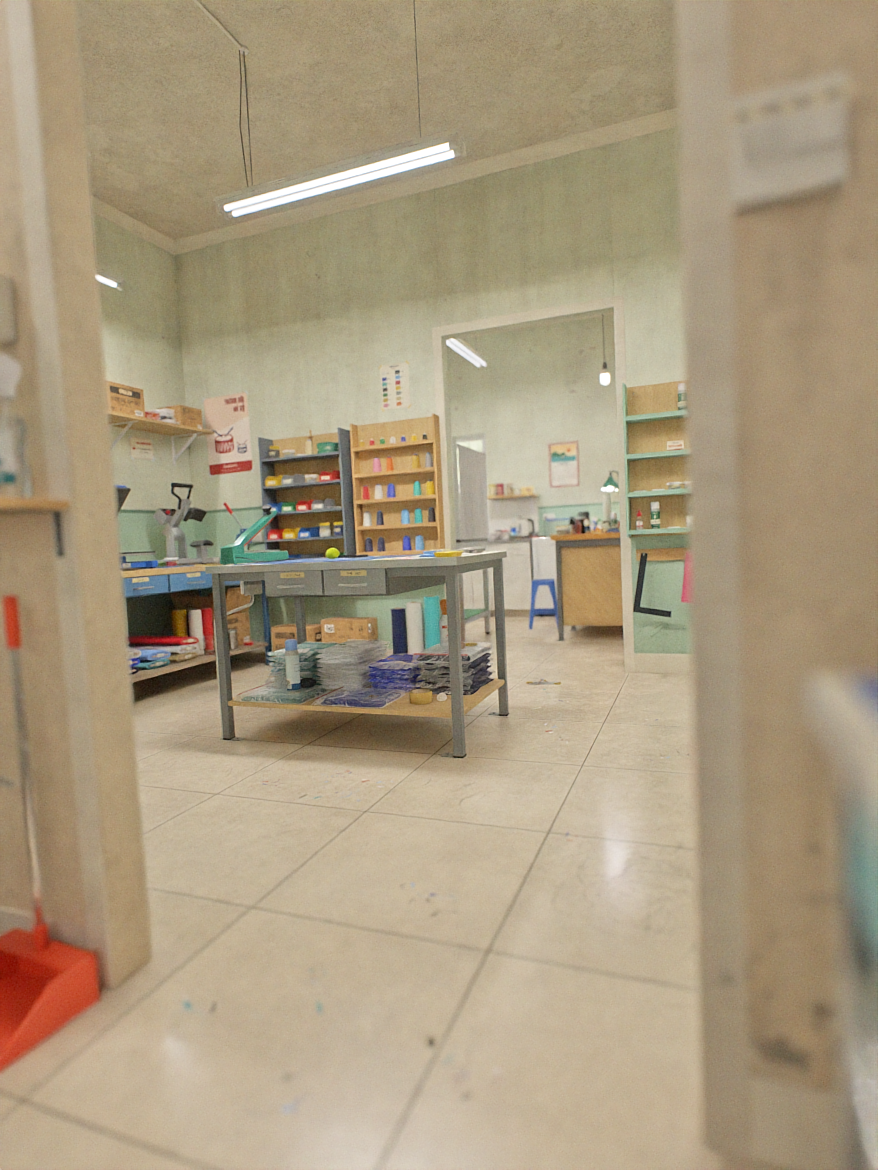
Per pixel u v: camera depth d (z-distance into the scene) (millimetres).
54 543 1318
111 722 1368
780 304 837
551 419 7386
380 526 4602
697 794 917
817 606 849
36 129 1249
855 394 816
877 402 808
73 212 1308
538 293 4185
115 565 1385
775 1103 913
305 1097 1070
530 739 2896
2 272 1315
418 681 3169
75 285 1309
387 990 1318
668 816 2053
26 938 1390
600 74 3462
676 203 3860
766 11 817
